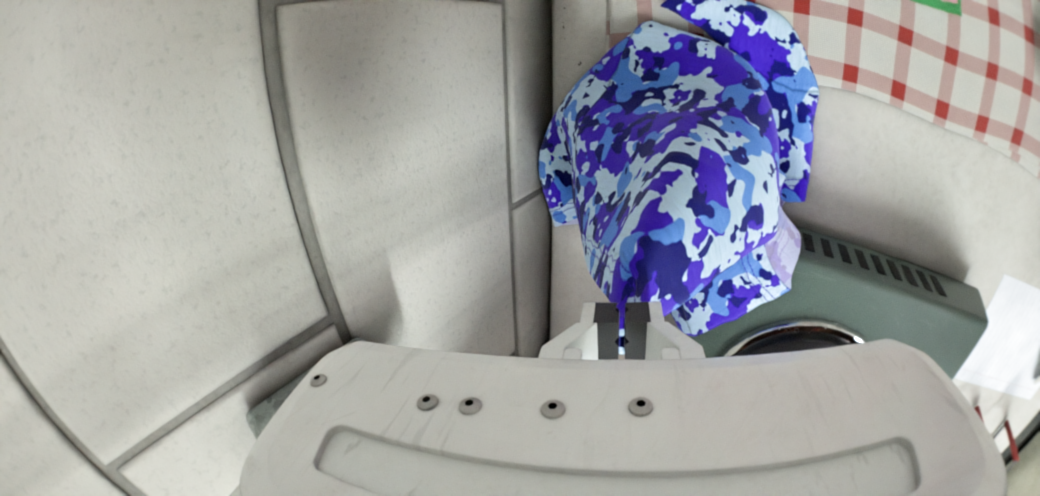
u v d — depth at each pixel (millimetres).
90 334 86
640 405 76
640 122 235
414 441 76
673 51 237
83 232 81
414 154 247
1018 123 86
